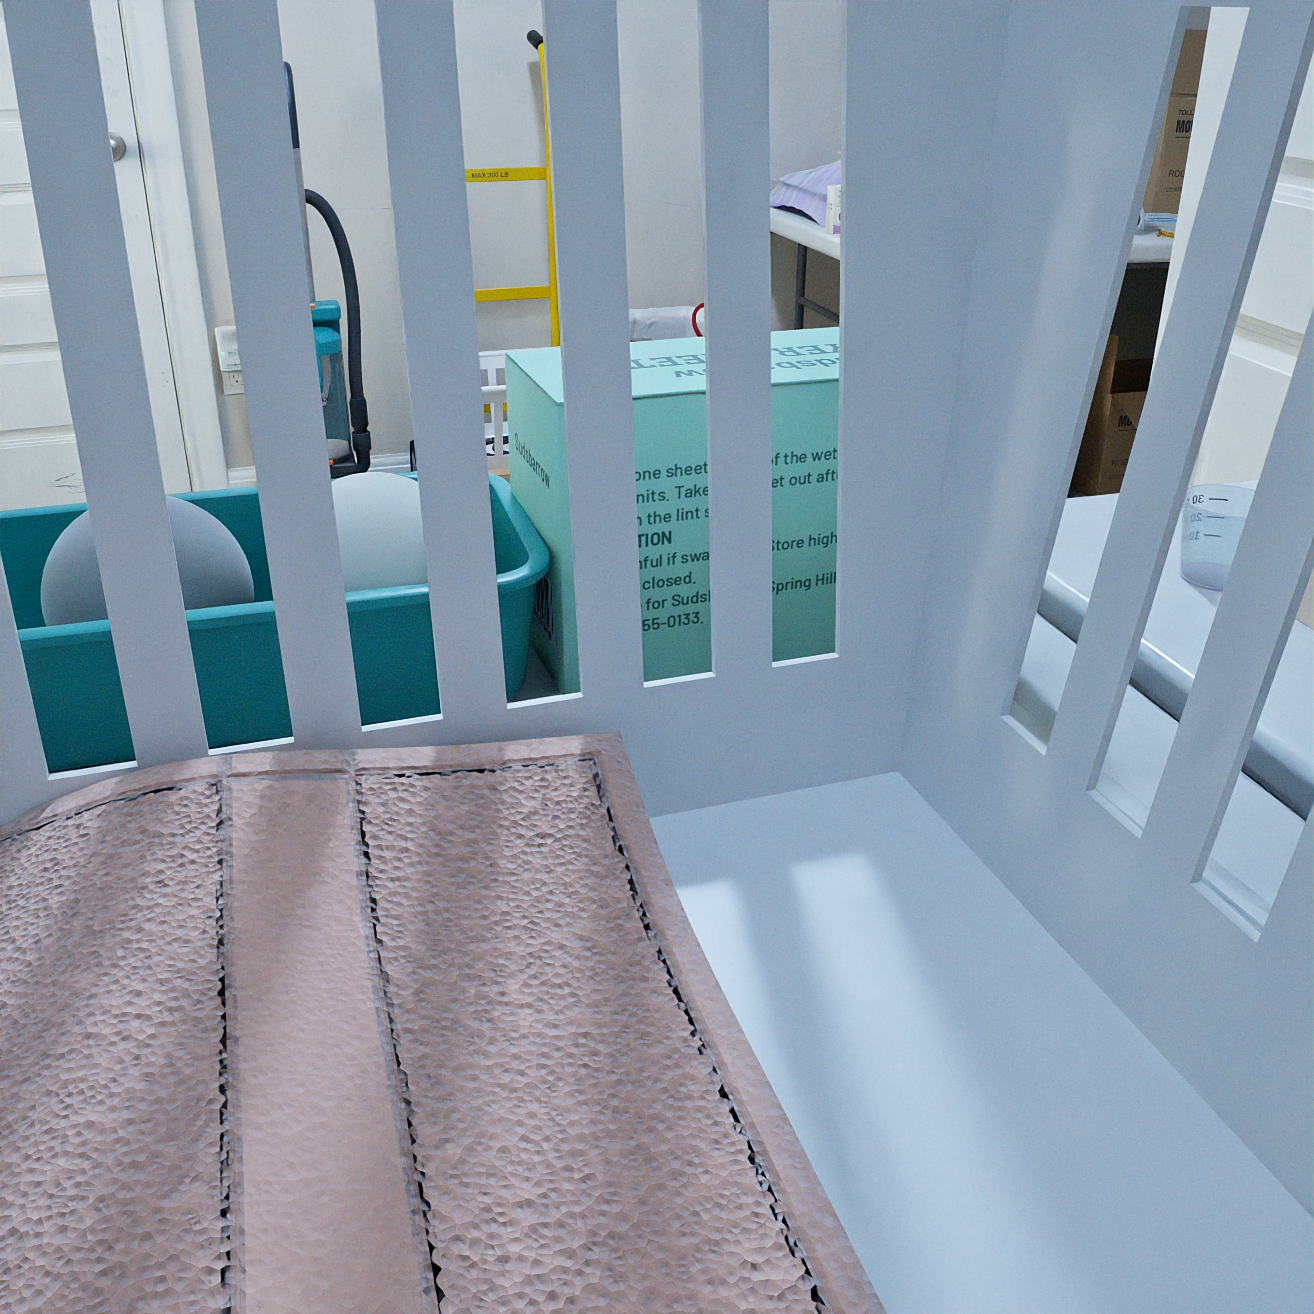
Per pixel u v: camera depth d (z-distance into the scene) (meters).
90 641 0.374
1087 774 0.316
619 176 0.315
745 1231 0.224
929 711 0.384
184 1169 0.218
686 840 0.368
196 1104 0.232
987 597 0.354
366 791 0.320
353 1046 0.254
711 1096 0.253
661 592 0.442
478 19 2.981
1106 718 0.308
